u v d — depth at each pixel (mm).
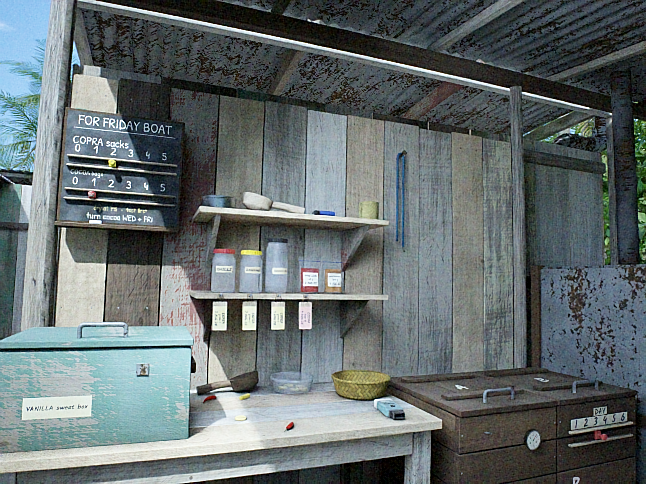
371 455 1374
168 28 2414
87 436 1115
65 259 1667
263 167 1965
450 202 2300
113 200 1679
